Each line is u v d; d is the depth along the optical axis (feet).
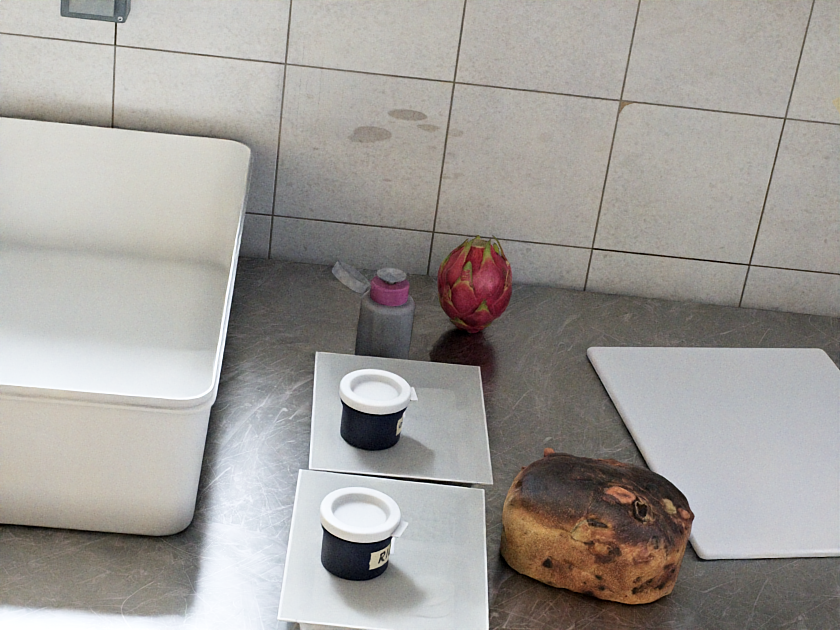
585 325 6.555
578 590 4.999
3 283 6.285
